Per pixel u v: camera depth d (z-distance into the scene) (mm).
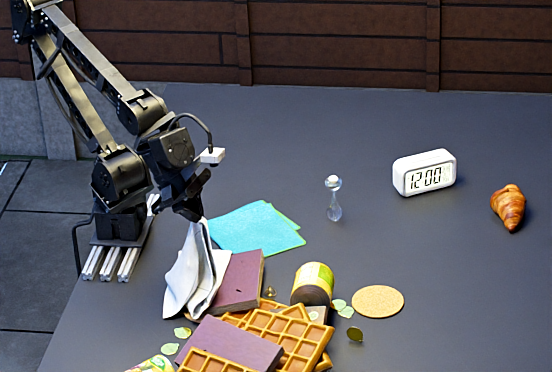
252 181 3084
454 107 3321
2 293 4100
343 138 3223
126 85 2660
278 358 2445
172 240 2904
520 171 3068
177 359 2500
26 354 3855
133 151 2799
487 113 3290
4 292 4104
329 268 2796
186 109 3372
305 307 2579
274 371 2450
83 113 2819
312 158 3154
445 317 2646
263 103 3380
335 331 2625
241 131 3271
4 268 4207
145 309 2710
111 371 2556
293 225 2928
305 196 3023
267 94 3417
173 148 2558
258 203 3001
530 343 2569
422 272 2770
